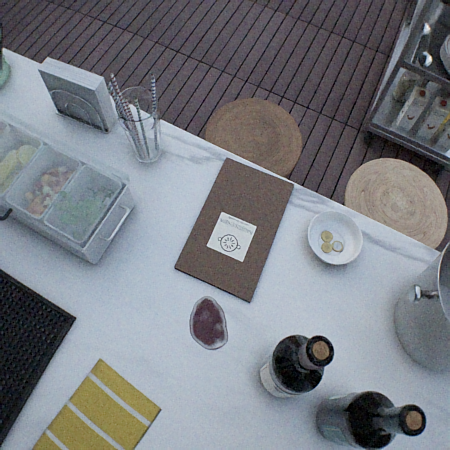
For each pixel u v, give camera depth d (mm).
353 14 2458
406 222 1129
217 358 706
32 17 2372
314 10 2442
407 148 2029
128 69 2199
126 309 737
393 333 731
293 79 2199
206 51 2271
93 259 745
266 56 2266
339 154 2001
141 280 760
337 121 2087
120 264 772
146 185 846
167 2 2437
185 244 785
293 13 2424
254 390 685
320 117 2095
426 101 1685
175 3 2434
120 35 2317
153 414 663
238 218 812
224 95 2140
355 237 787
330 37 2346
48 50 2251
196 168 867
